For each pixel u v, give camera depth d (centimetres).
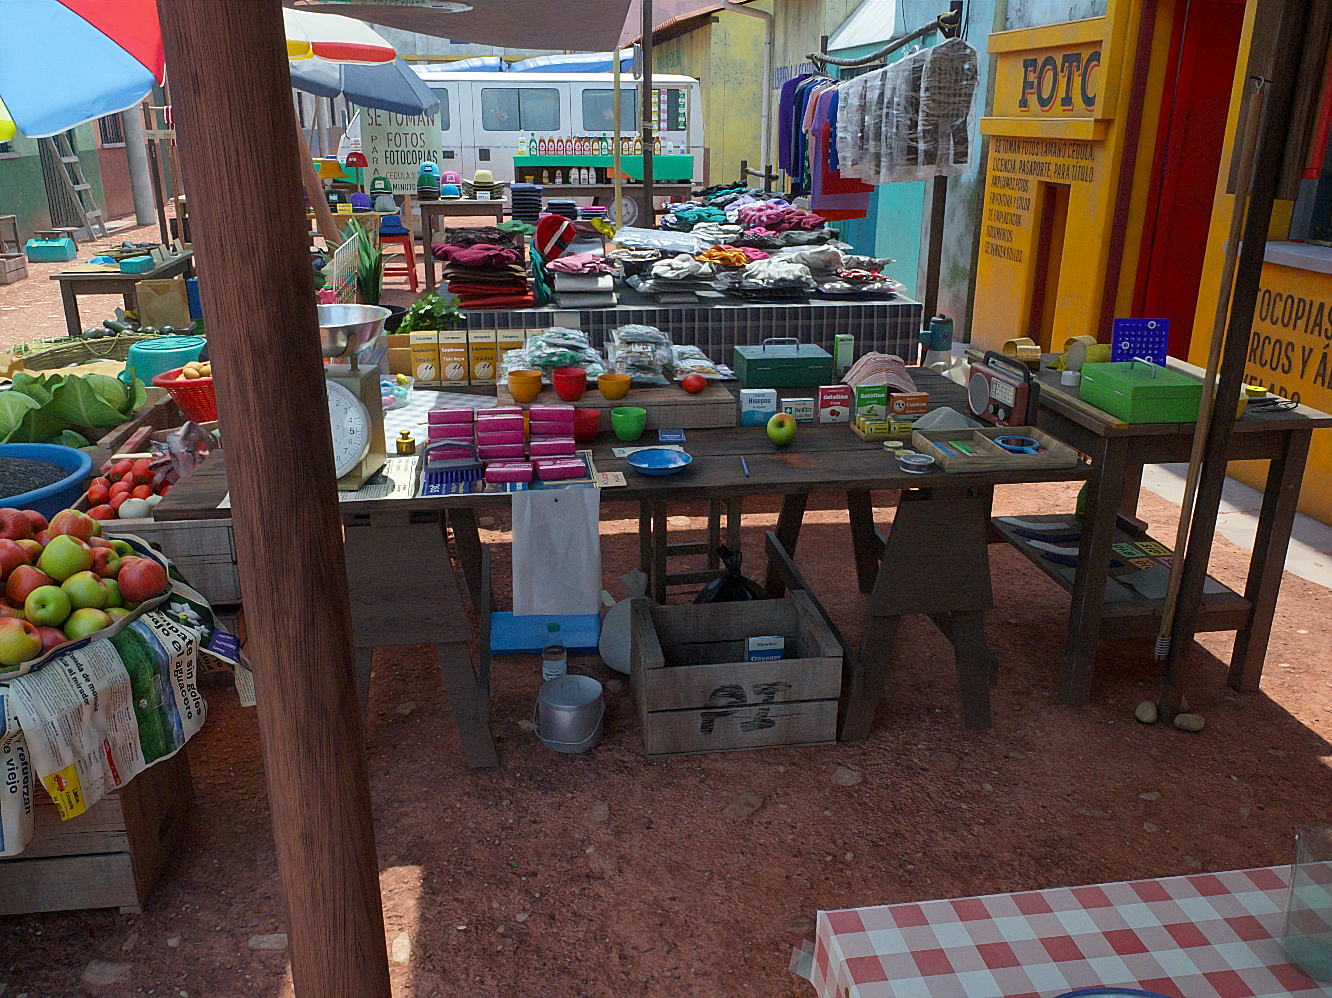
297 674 89.2
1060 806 240.8
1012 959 95.3
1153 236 593.2
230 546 274.8
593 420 255.8
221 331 80.5
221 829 232.1
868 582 346.8
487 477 229.4
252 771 252.6
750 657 276.1
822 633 262.4
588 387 278.8
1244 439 264.2
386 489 225.9
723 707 256.7
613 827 233.5
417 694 286.5
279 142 77.7
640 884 216.3
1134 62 522.3
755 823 235.0
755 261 435.3
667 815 237.5
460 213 903.0
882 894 213.8
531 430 242.5
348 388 223.5
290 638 88.1
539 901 211.1
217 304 79.8
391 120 964.0
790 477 234.6
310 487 85.7
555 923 205.5
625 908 209.6
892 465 242.9
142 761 196.3
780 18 1151.2
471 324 401.9
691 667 251.1
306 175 399.2
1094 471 241.1
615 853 225.1
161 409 397.5
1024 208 627.4
